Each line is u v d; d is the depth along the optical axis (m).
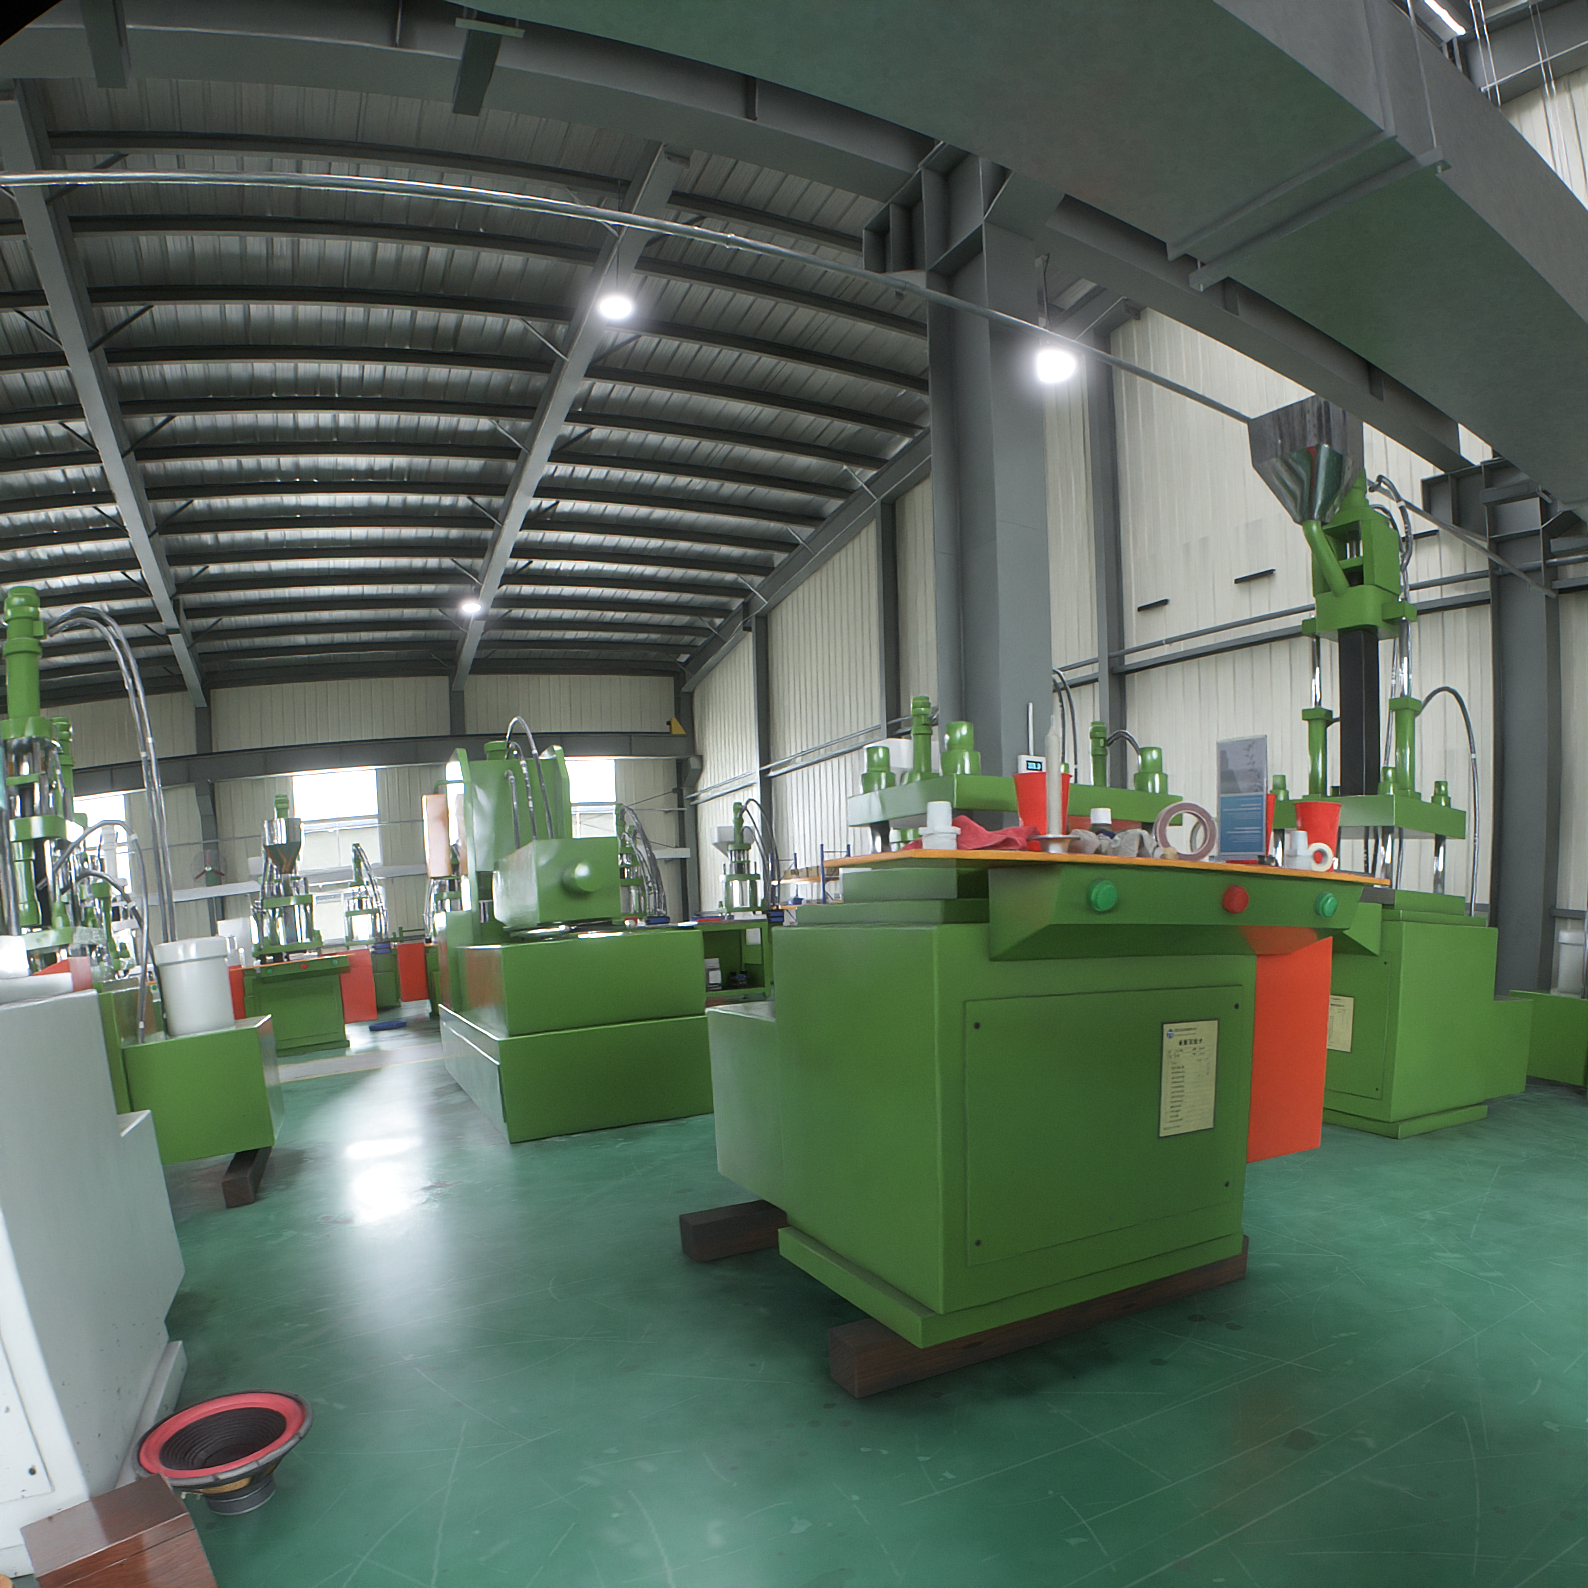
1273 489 3.167
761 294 7.779
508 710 18.186
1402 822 3.299
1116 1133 1.744
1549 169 1.626
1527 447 2.635
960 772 1.544
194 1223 2.825
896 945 1.558
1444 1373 1.697
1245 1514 1.330
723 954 9.572
